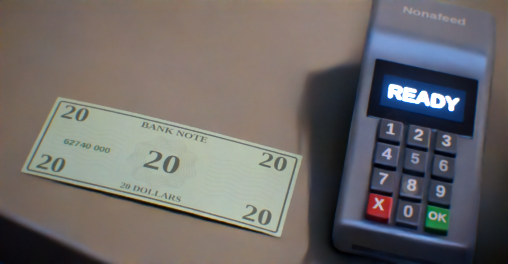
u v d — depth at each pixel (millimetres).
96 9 885
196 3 899
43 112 804
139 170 770
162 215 748
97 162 773
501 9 927
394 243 725
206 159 782
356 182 742
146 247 728
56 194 753
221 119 813
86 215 742
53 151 778
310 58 865
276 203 762
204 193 761
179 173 771
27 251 743
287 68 856
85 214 743
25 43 852
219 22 886
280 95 835
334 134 812
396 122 764
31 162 770
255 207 758
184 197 757
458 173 749
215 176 772
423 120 770
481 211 773
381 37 799
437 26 806
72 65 839
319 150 800
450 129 767
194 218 748
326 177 783
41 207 744
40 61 839
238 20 889
